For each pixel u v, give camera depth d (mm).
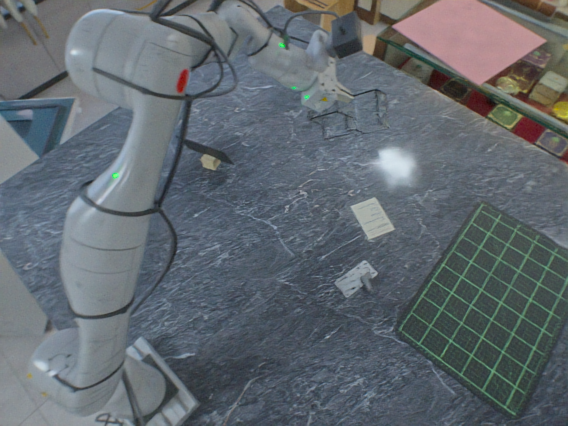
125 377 582
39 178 1126
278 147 1161
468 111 1215
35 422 1585
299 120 1213
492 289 921
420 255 973
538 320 881
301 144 1164
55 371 501
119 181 408
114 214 418
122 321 500
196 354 866
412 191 1070
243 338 882
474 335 869
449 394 812
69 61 374
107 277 446
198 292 939
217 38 554
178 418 766
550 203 1039
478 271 945
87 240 425
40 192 1101
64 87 2603
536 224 1008
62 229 1037
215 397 821
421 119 1203
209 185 1097
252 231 1020
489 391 810
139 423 758
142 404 698
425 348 858
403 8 2632
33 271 978
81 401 495
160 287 948
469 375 827
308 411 803
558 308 893
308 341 875
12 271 1560
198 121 1222
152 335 890
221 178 1109
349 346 867
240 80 1312
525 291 916
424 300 912
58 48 2446
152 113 386
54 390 497
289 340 877
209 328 895
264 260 977
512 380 819
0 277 1492
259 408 808
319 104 768
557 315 885
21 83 2404
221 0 631
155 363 815
